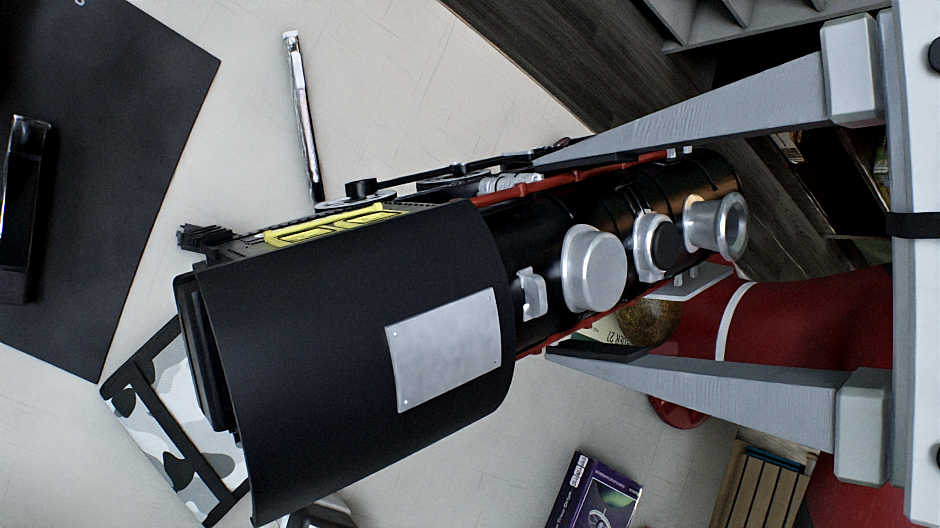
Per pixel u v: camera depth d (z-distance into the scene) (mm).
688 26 1877
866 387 112
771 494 2002
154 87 394
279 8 442
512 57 1643
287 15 446
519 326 153
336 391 110
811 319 535
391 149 502
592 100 1811
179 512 418
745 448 2189
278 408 103
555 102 594
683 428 719
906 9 93
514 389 585
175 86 402
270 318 105
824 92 115
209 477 413
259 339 103
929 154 92
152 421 390
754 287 635
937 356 93
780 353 563
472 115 543
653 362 162
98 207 378
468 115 540
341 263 117
